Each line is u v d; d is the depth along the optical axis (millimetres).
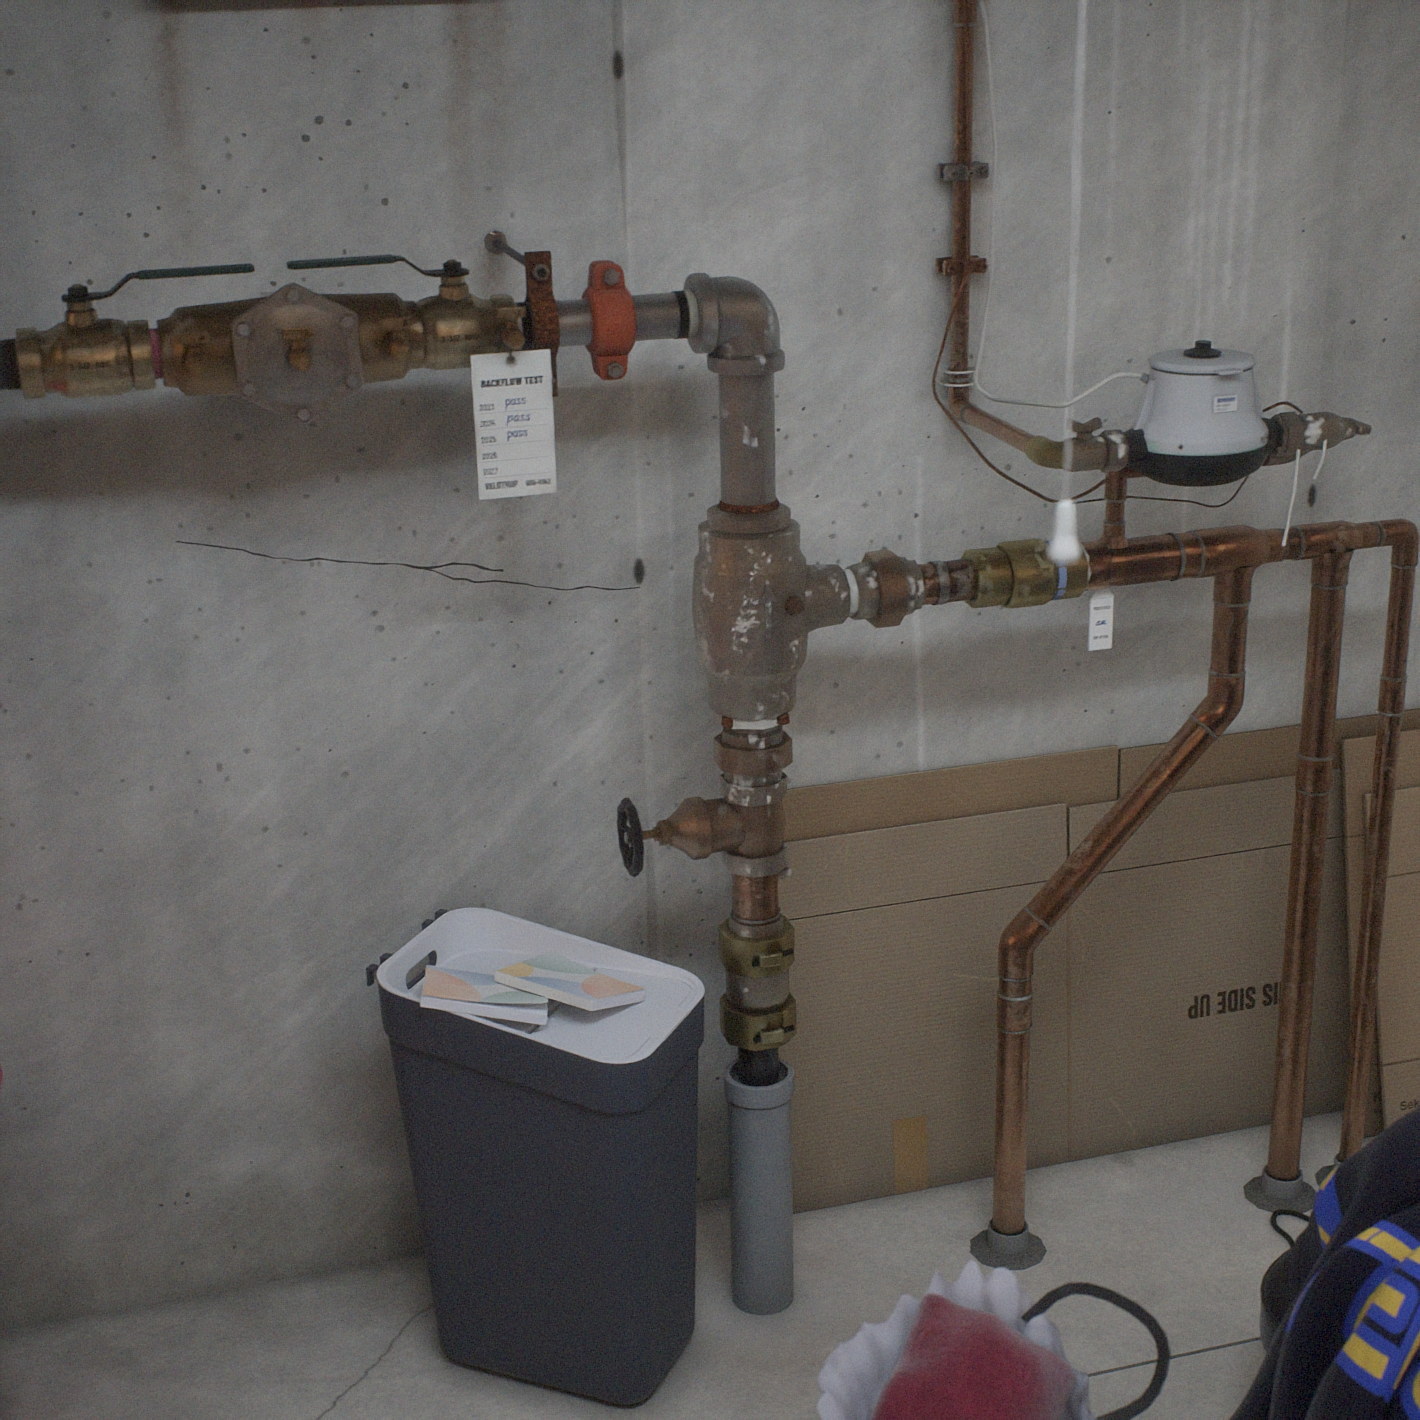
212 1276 2754
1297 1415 1855
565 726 2644
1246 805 2942
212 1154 2698
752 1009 2545
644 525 2588
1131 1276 2747
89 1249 2692
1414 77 2683
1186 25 2576
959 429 2517
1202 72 2601
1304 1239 2022
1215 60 2601
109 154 2282
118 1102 2639
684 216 2479
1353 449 2833
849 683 2735
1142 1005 2972
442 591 2543
